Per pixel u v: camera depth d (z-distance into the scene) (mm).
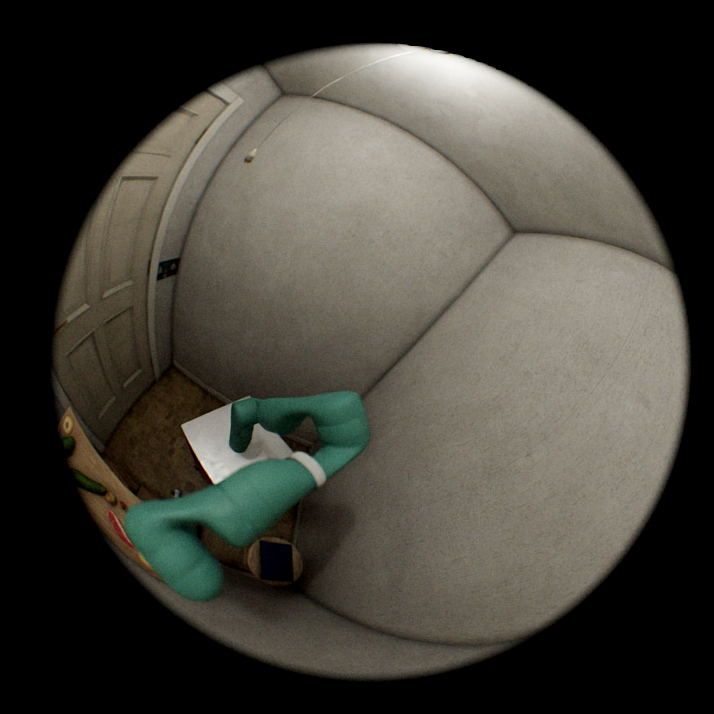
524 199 368
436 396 664
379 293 864
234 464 557
